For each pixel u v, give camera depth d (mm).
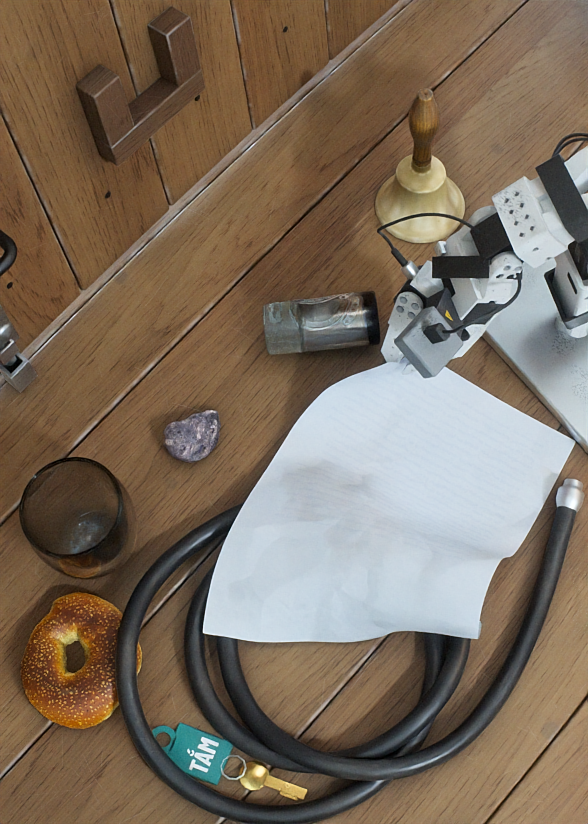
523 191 758
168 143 961
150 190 985
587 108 1052
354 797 790
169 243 1023
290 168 1047
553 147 1034
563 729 812
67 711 823
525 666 835
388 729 825
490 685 831
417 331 766
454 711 826
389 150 1047
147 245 1025
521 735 813
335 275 994
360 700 836
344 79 1089
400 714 829
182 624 873
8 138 793
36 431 955
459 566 794
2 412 966
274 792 812
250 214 1029
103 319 996
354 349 961
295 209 1027
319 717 834
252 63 985
